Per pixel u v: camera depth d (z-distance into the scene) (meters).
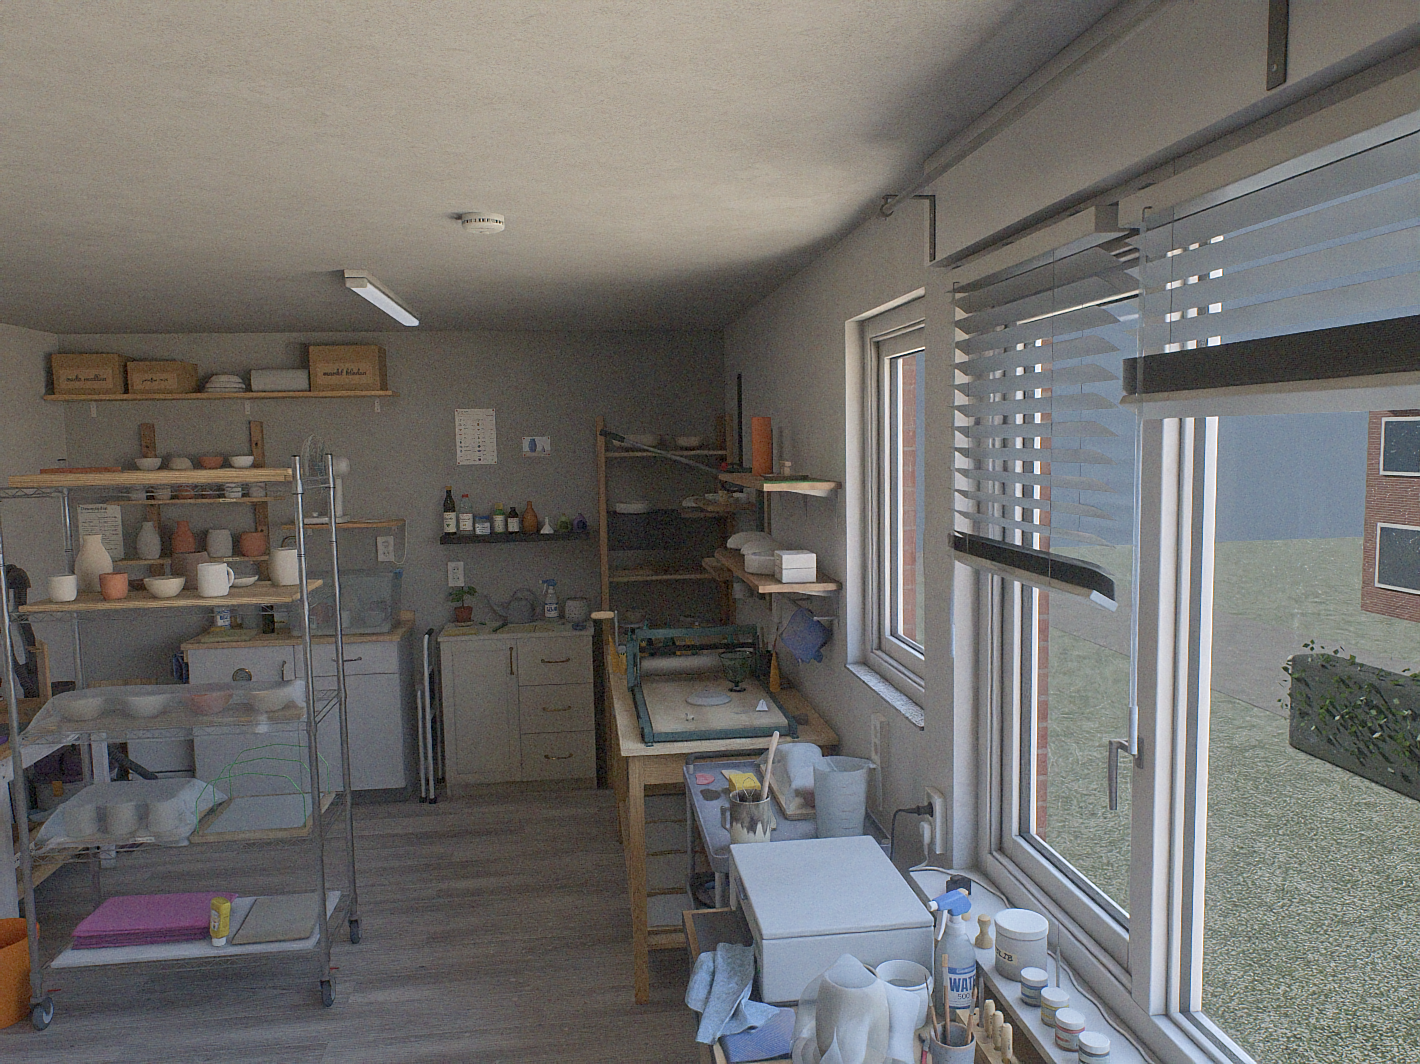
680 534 5.316
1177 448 1.559
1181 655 1.579
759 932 1.989
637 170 2.286
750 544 3.819
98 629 5.411
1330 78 1.089
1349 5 1.020
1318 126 1.113
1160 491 1.565
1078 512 1.724
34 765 4.664
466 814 5.088
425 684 5.188
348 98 1.773
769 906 2.055
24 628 4.772
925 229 2.255
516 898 4.139
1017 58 1.648
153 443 5.329
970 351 2.172
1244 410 1.303
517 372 5.545
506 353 5.529
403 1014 3.313
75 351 5.270
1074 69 1.346
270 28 1.470
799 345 3.778
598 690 5.761
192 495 5.244
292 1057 3.092
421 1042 3.156
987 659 2.256
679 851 4.029
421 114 1.868
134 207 2.538
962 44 1.584
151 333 5.295
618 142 2.068
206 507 5.418
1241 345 1.264
